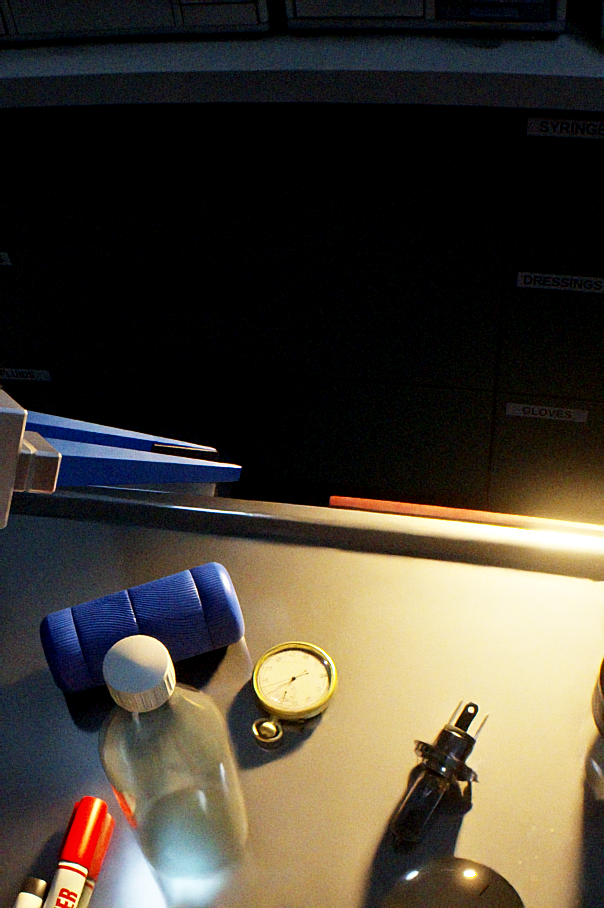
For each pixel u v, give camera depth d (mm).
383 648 751
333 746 726
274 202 1405
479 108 1201
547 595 740
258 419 1714
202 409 1737
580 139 1190
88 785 755
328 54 1213
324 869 689
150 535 841
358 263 1447
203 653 782
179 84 1275
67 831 732
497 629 737
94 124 1382
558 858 656
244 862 704
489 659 728
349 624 766
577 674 708
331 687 733
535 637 727
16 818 756
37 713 791
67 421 509
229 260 1511
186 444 522
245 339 1628
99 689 788
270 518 812
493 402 1606
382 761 713
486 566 761
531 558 751
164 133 1364
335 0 1182
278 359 1642
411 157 1286
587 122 1169
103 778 755
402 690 733
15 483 448
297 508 809
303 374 1653
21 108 1392
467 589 757
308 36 1239
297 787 719
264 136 1325
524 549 751
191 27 1263
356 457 1771
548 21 1124
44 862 736
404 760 710
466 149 1252
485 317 1455
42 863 736
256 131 1322
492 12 1121
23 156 1458
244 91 1257
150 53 1289
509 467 1681
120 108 1351
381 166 1310
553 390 1523
